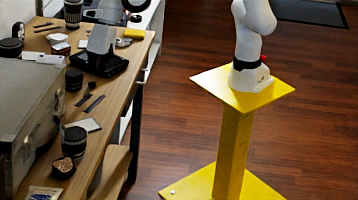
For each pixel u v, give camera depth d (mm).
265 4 2129
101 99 1800
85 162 1498
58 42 2096
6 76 1537
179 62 3781
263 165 2841
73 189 1394
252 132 3110
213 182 2517
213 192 2530
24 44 2084
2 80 1515
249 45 2204
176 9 4686
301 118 3327
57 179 1420
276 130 3164
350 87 3800
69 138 1460
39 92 1486
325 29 4750
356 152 3073
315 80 3823
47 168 1454
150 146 2854
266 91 2293
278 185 2709
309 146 3062
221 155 2439
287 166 2863
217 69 2414
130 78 1959
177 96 3358
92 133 1625
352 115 3448
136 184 2568
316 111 3430
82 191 1393
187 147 2891
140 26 2949
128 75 1977
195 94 3411
